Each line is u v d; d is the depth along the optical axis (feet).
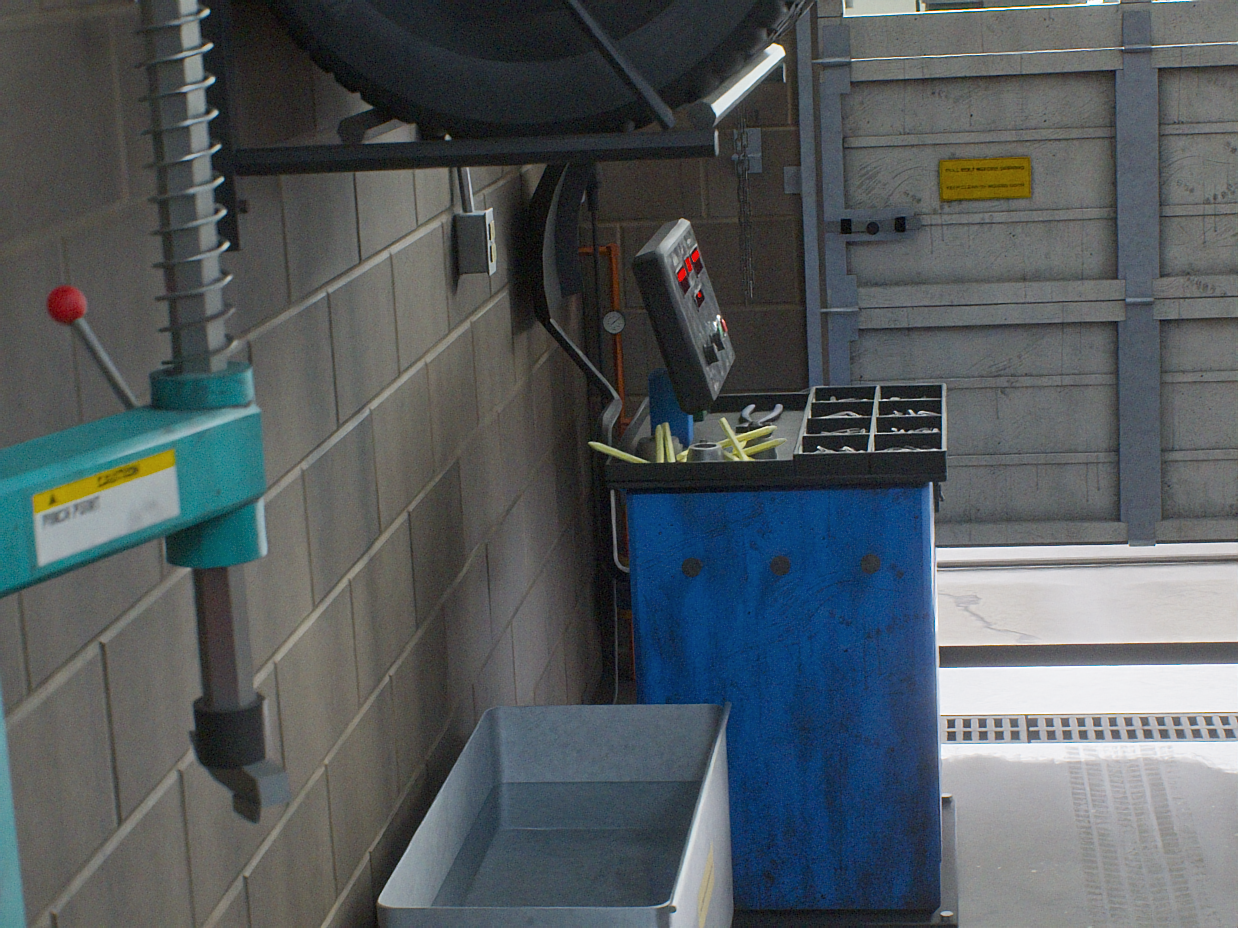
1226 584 21.435
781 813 14.538
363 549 11.906
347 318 11.706
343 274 11.685
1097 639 20.035
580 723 13.796
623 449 14.798
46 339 7.819
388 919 11.064
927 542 14.123
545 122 9.552
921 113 18.476
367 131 9.439
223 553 6.449
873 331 18.858
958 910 14.754
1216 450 18.707
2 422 7.439
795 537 14.184
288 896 10.450
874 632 14.243
